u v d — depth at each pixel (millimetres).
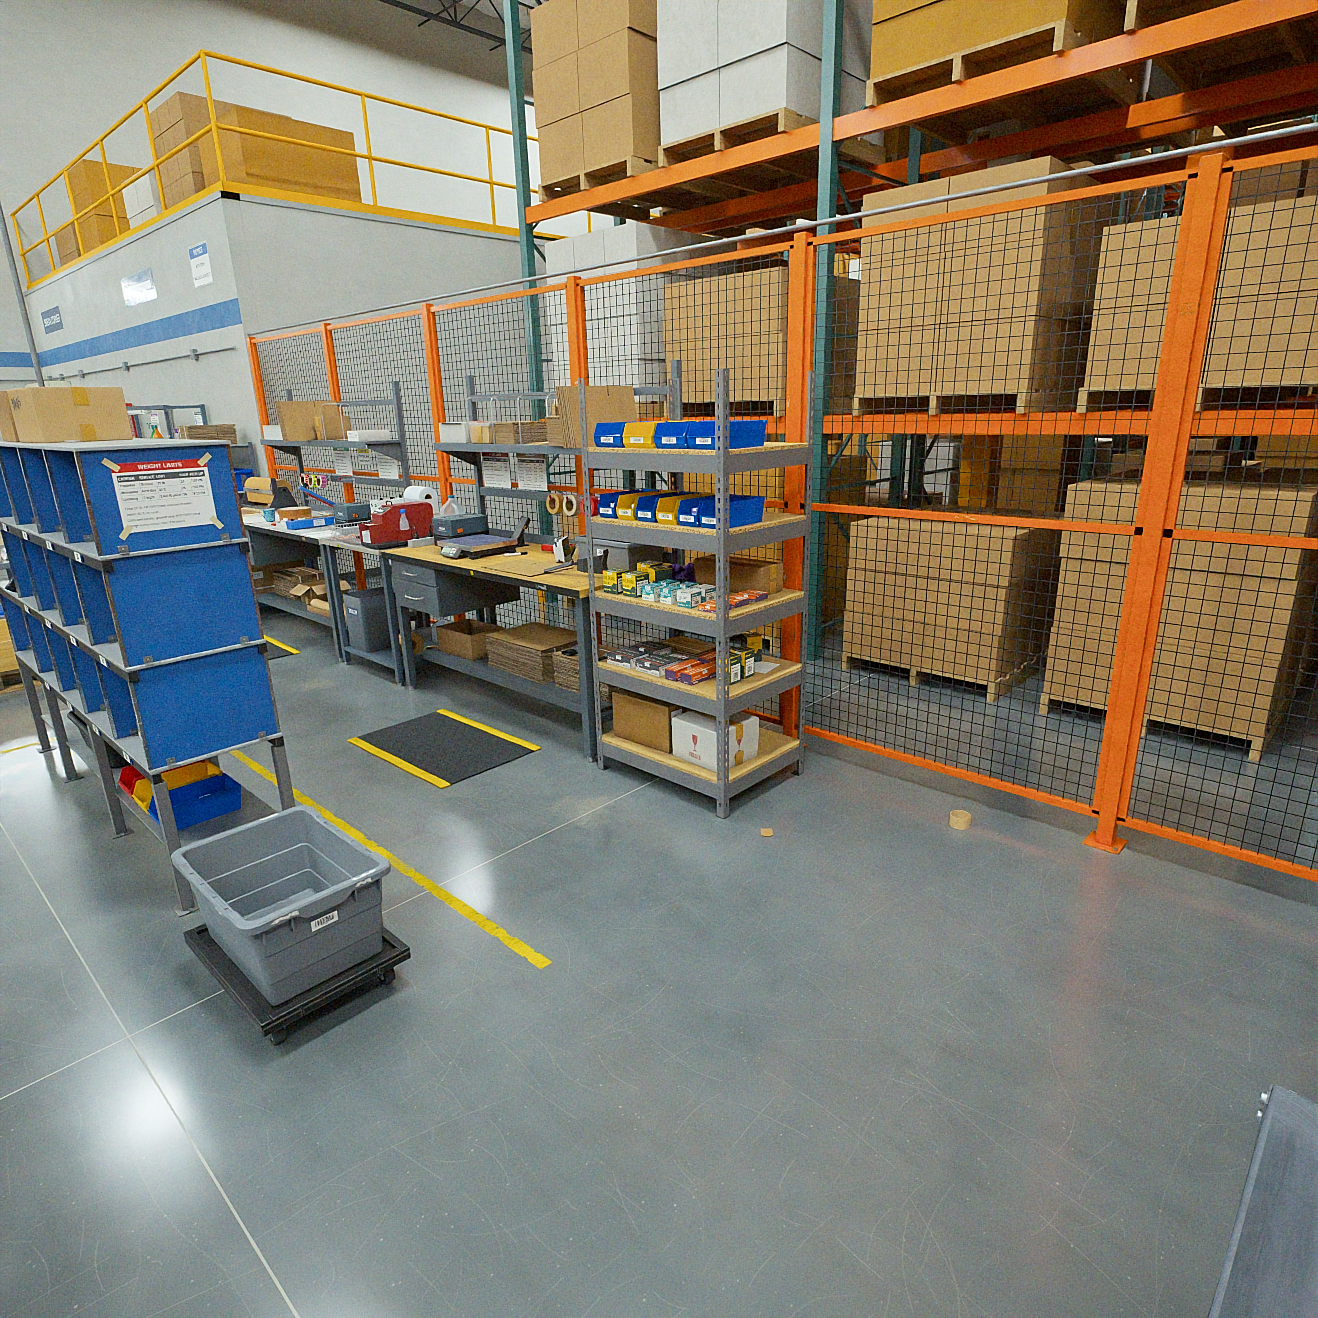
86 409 3116
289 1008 2257
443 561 4589
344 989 2364
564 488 4955
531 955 2667
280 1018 2234
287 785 3139
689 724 3612
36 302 12126
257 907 2707
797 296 3566
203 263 7727
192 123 8395
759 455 3213
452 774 3987
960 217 3047
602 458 3498
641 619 3570
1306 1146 911
